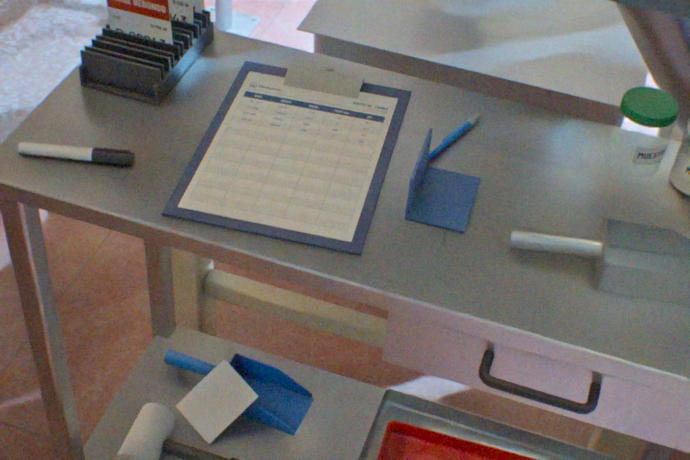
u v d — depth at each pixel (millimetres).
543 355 1056
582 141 1289
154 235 1137
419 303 1068
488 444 1707
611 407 1130
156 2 1263
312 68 1347
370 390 1780
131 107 1282
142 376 1772
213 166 1201
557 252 1108
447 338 1146
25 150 1192
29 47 2946
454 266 1109
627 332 1054
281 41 3058
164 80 1282
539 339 1043
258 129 1259
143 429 1618
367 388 1783
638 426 1135
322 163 1218
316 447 1686
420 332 1155
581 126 1312
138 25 1299
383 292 1076
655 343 1045
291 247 1115
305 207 1158
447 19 1937
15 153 1203
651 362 1026
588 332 1051
